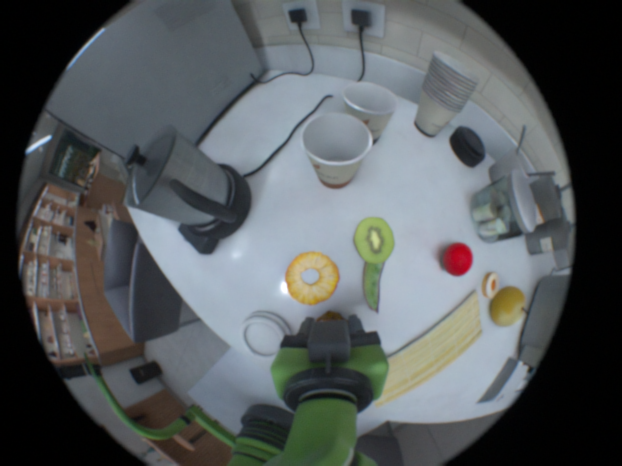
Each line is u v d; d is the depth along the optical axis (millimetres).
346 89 181
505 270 140
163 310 782
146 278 663
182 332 1228
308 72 326
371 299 196
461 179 201
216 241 254
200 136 323
